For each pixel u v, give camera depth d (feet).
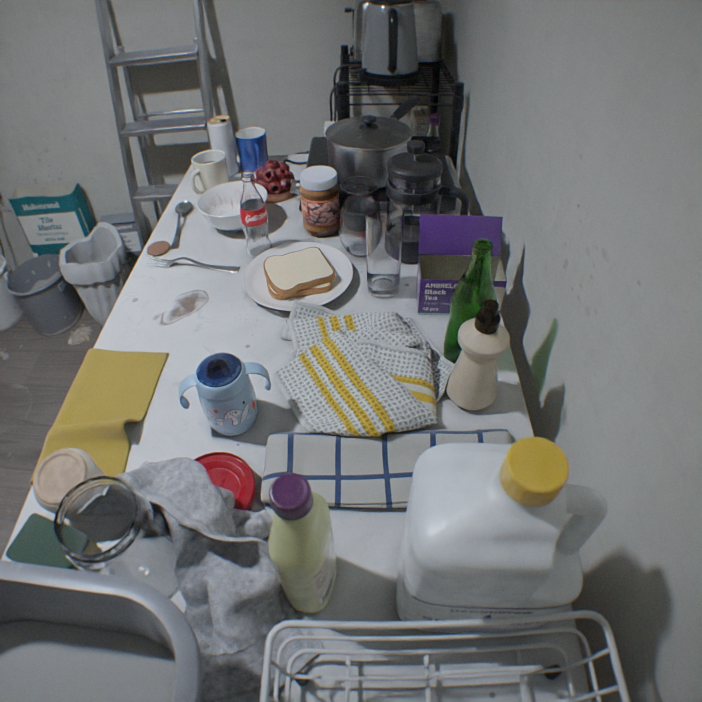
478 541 1.125
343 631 1.618
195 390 2.430
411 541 1.210
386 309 2.807
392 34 3.673
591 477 1.898
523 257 2.829
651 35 1.354
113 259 5.682
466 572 1.130
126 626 1.407
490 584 1.171
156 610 1.232
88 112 5.625
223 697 1.421
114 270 5.701
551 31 2.150
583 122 1.913
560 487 1.049
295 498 1.215
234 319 2.788
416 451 2.098
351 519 1.933
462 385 2.199
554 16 2.094
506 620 1.260
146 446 2.197
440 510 1.199
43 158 6.048
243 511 1.878
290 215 3.553
